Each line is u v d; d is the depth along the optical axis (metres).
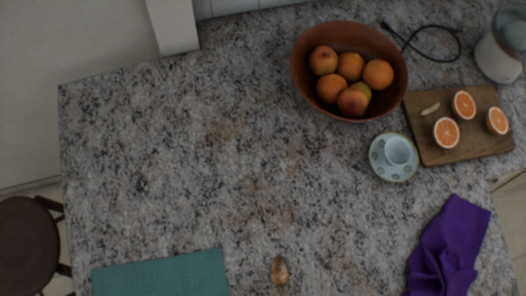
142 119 1.022
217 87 1.055
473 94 1.053
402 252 0.922
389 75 0.974
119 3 0.985
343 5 1.160
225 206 0.952
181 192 0.961
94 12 0.986
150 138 1.005
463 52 1.120
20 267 1.124
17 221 1.174
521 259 1.799
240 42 1.104
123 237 0.921
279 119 1.028
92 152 0.989
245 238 0.928
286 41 1.108
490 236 0.935
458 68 1.099
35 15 0.917
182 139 1.005
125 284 0.881
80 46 1.090
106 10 0.994
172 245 0.918
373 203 0.961
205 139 1.006
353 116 0.974
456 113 0.996
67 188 0.956
